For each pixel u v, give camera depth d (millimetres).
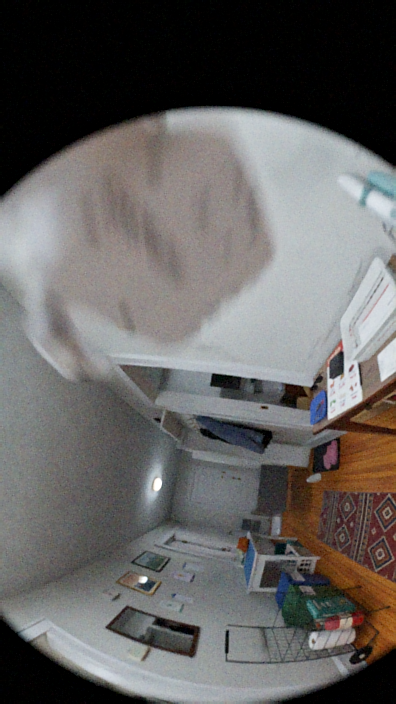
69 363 85
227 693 383
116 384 1809
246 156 240
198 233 58
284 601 1309
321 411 893
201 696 351
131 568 1833
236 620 1194
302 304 668
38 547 982
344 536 1461
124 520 2437
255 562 1776
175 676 498
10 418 857
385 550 888
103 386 1826
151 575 1801
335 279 524
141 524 3016
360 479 1493
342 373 702
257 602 1517
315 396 1014
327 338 801
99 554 1801
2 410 794
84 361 92
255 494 4814
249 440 2056
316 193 291
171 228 51
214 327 897
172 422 2518
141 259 56
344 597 895
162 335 95
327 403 844
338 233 376
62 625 607
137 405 2367
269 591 1663
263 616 1259
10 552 713
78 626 674
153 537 3121
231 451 3041
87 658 428
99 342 1142
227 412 2034
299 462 2905
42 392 1107
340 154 165
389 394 538
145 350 1175
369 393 516
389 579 720
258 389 3102
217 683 472
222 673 563
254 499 4768
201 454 4431
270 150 213
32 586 794
